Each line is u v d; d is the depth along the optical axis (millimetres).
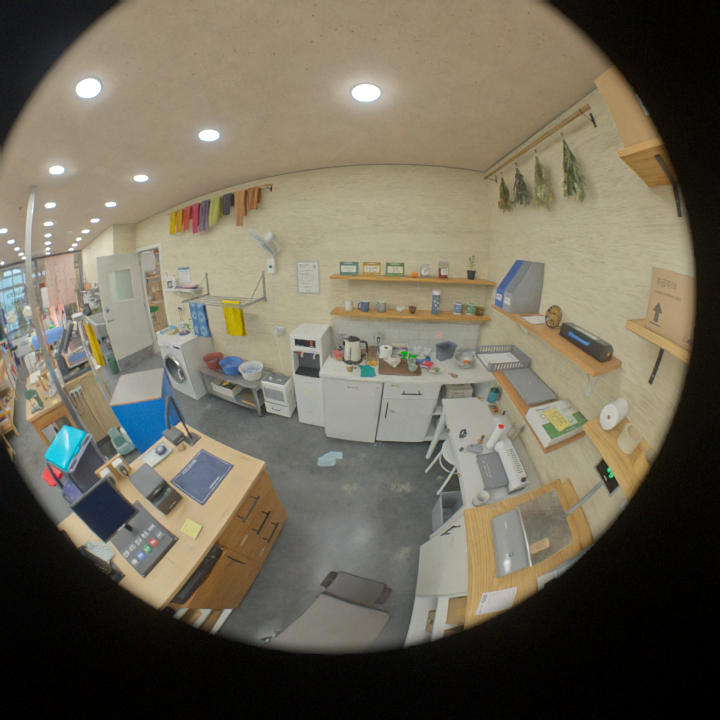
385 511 959
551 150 522
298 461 1508
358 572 446
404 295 1866
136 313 2772
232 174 1713
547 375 695
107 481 191
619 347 229
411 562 462
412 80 566
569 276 597
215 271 2325
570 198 502
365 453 1601
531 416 512
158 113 543
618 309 260
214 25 184
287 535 751
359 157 1548
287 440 1766
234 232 2156
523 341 1007
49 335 1217
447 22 180
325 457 1558
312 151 1426
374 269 1751
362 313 1795
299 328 1950
